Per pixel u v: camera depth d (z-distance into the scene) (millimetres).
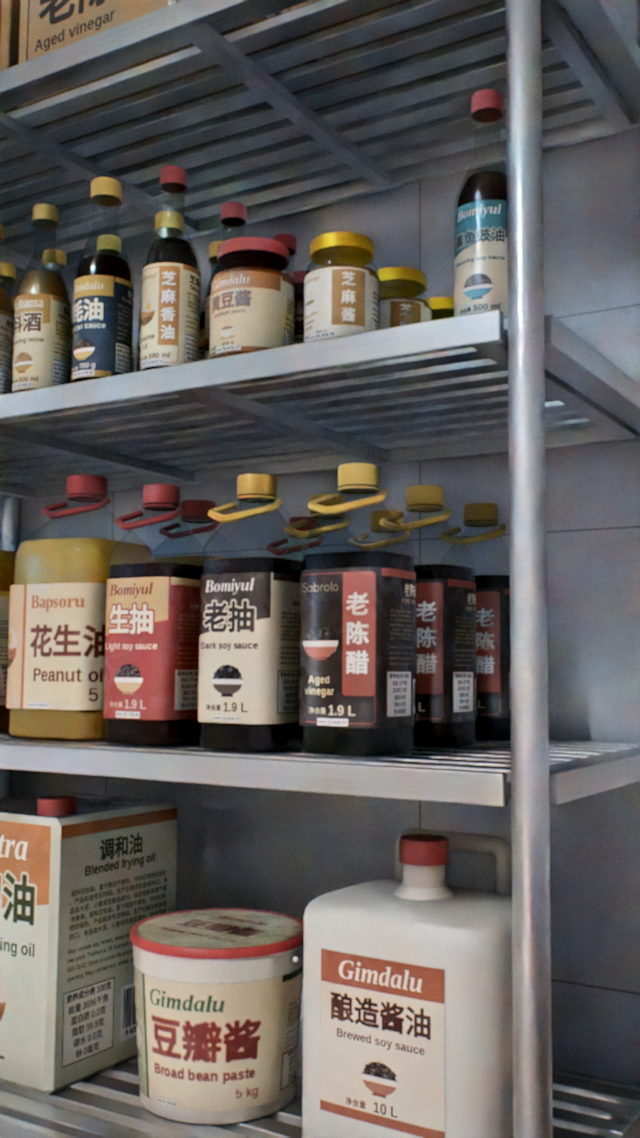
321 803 1681
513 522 996
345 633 1119
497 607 1381
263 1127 1236
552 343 1026
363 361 1088
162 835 1504
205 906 1778
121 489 1888
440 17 1260
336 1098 1144
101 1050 1390
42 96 1442
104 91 1428
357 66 1364
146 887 1473
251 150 1613
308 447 1601
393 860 1611
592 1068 1438
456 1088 1077
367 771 1047
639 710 1444
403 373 1214
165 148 1583
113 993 1412
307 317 1170
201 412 1388
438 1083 1084
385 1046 1117
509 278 1019
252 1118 1253
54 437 1540
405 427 1464
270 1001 1266
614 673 1465
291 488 1757
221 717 1190
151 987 1271
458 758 1143
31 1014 1338
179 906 1804
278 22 1277
